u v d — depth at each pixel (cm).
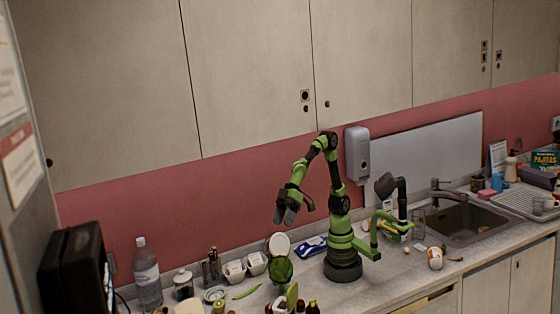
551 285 197.6
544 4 198.1
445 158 233.0
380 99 170.5
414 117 220.6
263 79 148.4
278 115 153.4
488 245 179.8
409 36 170.3
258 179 190.7
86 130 128.4
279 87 151.4
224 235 189.2
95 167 131.5
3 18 35.0
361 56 163.0
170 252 180.4
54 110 123.8
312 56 154.3
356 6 157.9
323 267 180.3
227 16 139.1
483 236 186.4
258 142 152.2
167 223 177.4
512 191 224.2
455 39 180.3
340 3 155.0
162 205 175.0
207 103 141.9
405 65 172.2
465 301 174.4
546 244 190.0
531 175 227.8
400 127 218.1
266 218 196.3
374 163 213.9
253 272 178.4
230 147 148.2
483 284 177.1
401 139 217.9
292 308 142.1
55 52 121.1
